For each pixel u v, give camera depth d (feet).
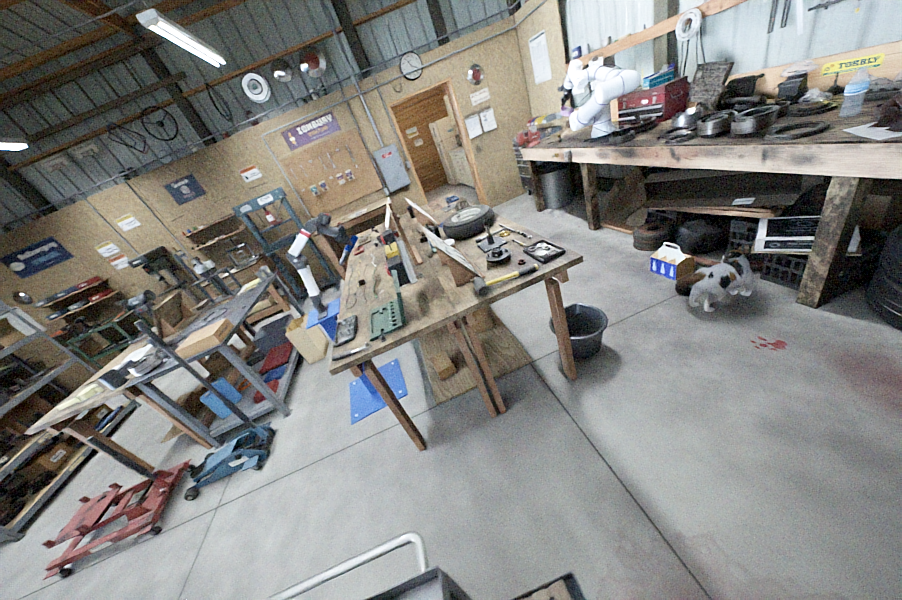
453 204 9.749
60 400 16.632
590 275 8.659
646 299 7.102
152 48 11.713
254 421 8.684
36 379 9.892
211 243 14.241
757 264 6.541
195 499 7.020
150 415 11.325
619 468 4.486
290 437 7.592
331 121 13.781
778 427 4.206
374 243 9.302
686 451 4.360
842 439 3.866
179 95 12.350
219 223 14.583
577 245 10.325
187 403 8.655
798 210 6.990
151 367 6.987
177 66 12.237
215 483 7.212
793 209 7.071
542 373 6.421
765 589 3.130
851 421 3.980
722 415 4.572
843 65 5.459
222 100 12.588
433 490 5.208
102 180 13.246
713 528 3.627
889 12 5.060
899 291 4.537
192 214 14.172
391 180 15.143
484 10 13.659
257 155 13.727
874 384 4.216
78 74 11.363
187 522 6.551
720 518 3.675
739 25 6.895
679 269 7.101
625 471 4.427
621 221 10.315
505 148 16.016
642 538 3.777
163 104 12.362
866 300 5.115
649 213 9.585
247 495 6.570
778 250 5.611
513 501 4.629
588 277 8.615
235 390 8.902
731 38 7.136
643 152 7.253
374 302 5.784
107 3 10.594
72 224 13.330
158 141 13.091
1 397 8.954
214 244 14.935
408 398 7.233
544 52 12.675
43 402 10.791
